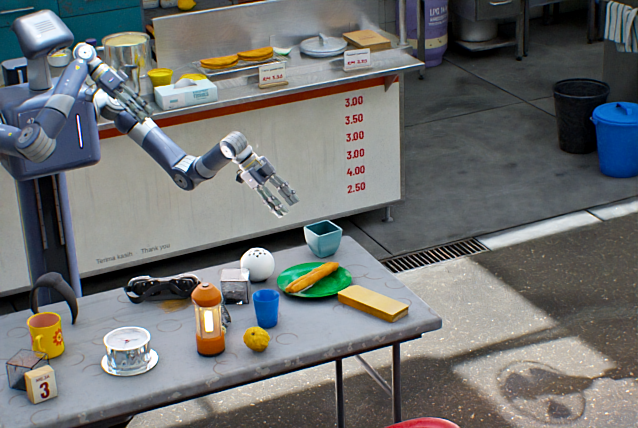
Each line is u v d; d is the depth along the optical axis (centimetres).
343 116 552.9
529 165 643.9
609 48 659.5
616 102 632.8
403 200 583.6
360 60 534.2
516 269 542.6
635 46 633.5
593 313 506.5
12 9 661.1
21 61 414.1
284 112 539.6
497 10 771.0
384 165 571.8
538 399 452.7
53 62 538.9
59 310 371.0
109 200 519.6
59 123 373.0
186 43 535.7
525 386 460.6
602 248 557.6
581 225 579.1
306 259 395.0
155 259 539.1
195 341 352.2
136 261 535.6
